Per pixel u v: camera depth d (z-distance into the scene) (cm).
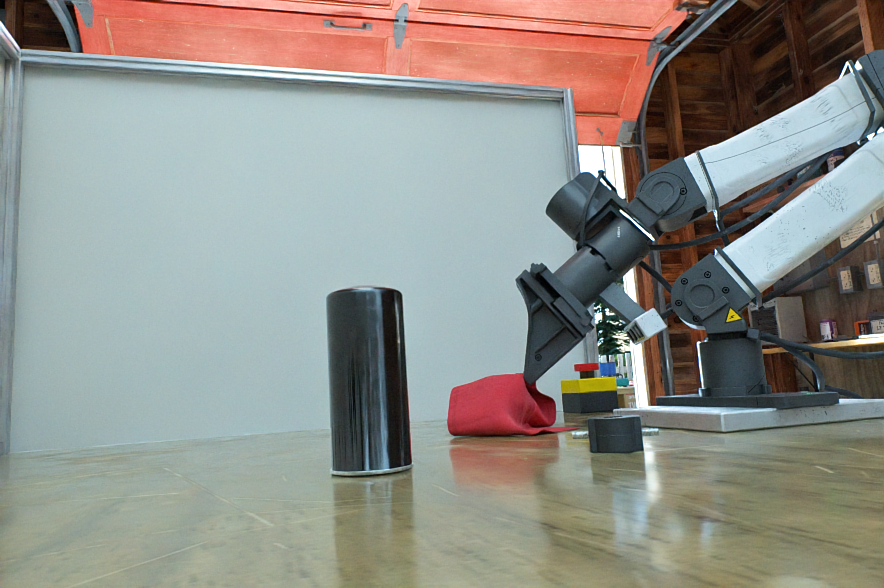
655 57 302.9
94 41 249.7
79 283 96.5
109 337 96.4
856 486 27.8
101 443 93.8
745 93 354.6
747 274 64.4
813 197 63.5
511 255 115.9
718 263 65.5
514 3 263.9
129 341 97.0
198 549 23.7
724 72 365.2
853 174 62.2
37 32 283.9
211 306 101.0
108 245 98.5
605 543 20.9
